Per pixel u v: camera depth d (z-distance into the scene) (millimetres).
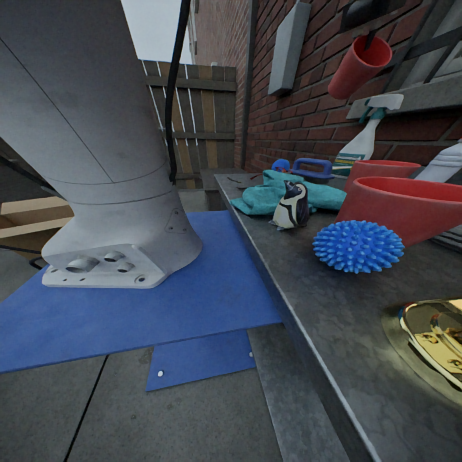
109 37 75
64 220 1043
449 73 429
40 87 73
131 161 117
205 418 510
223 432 486
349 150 487
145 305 173
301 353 109
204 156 2334
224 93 1825
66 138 91
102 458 443
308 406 394
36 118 82
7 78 68
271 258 170
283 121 1068
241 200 291
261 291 191
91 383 578
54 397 546
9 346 137
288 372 451
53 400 540
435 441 67
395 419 72
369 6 299
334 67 651
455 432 69
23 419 502
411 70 473
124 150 109
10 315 161
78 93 80
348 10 331
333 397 82
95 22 68
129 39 84
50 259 176
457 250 184
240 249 264
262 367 461
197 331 150
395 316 105
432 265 164
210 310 169
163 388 570
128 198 133
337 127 686
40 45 64
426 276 150
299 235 212
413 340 91
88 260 170
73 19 63
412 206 119
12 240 1002
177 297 182
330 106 698
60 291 187
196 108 1884
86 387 569
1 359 129
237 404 538
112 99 90
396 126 483
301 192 177
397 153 491
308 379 439
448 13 394
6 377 589
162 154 141
